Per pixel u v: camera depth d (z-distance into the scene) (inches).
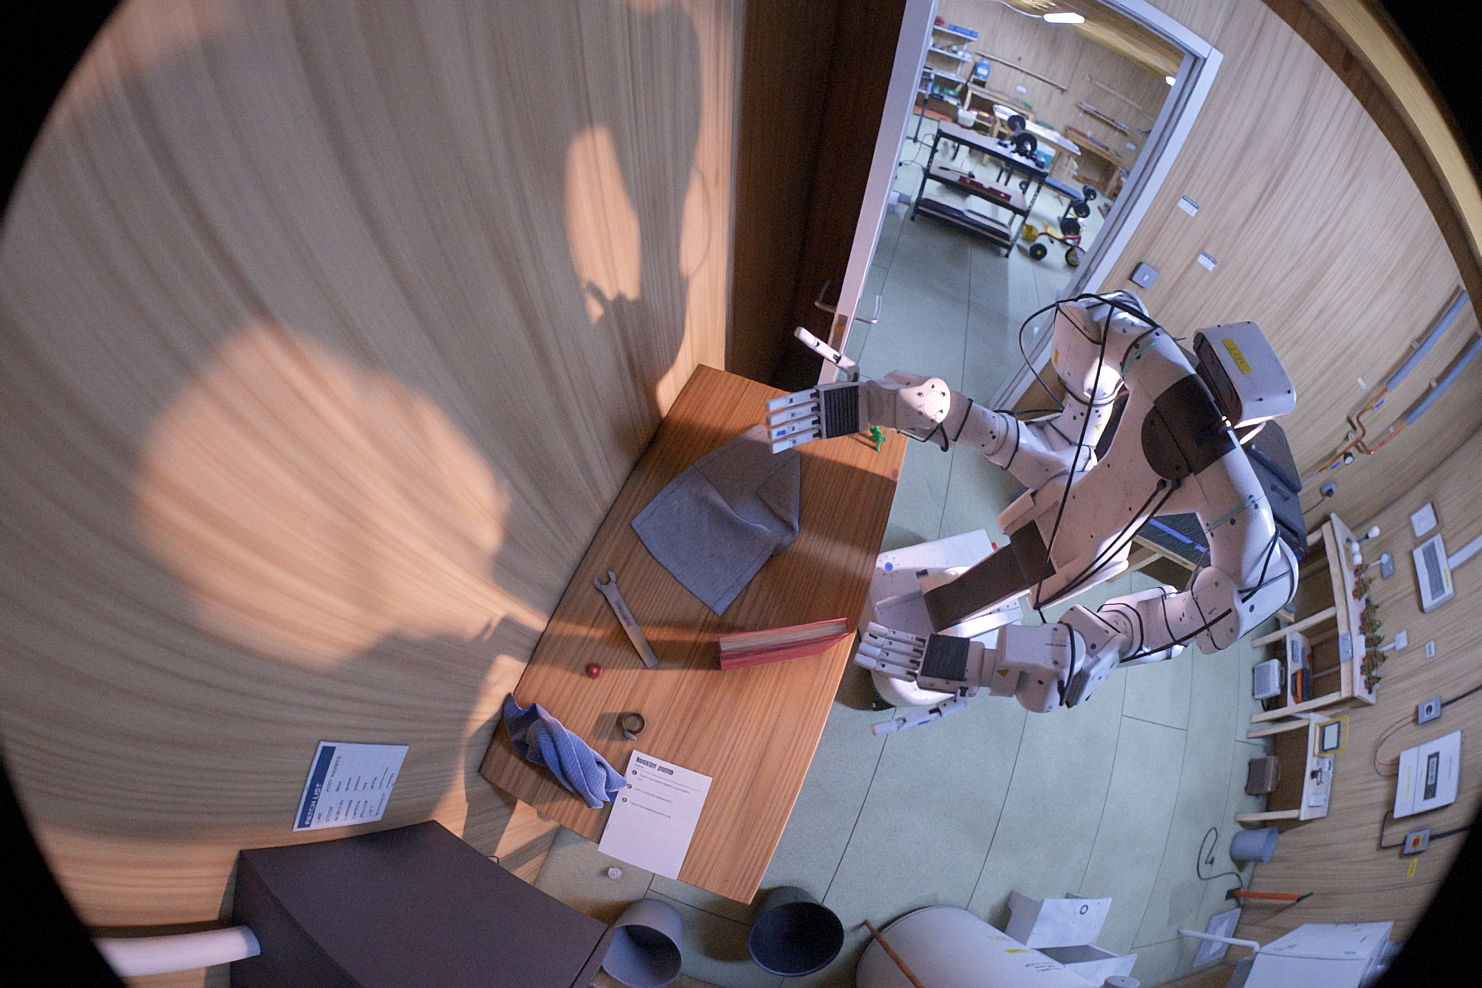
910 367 92.94
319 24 3.46
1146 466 18.32
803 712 29.90
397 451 14.14
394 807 16.70
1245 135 20.50
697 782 27.05
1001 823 51.19
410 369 13.47
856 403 25.61
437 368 14.80
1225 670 60.73
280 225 6.28
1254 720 52.51
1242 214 28.84
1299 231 23.14
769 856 24.75
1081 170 196.97
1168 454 16.33
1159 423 16.68
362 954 6.32
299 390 9.09
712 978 39.27
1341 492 41.65
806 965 35.66
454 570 19.67
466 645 22.11
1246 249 31.89
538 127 13.52
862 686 62.08
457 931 11.47
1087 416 19.61
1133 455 19.19
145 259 2.64
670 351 36.90
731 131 29.07
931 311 103.39
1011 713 59.87
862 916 44.90
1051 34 132.86
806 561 35.42
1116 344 18.65
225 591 7.37
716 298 42.22
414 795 18.58
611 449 33.18
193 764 5.02
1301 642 50.17
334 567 12.15
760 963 34.99
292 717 10.20
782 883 47.67
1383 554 30.28
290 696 10.17
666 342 35.41
